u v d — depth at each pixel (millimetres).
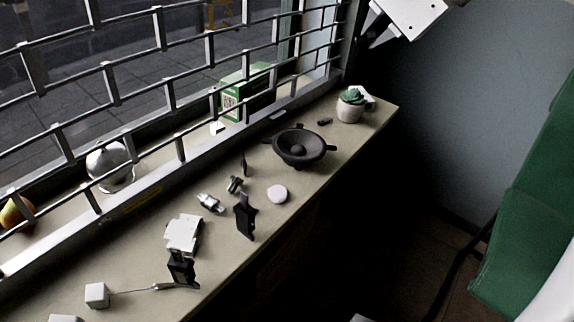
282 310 980
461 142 1128
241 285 743
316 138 725
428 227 1306
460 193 1234
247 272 667
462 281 1091
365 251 1190
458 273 1120
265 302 824
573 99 682
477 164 1122
